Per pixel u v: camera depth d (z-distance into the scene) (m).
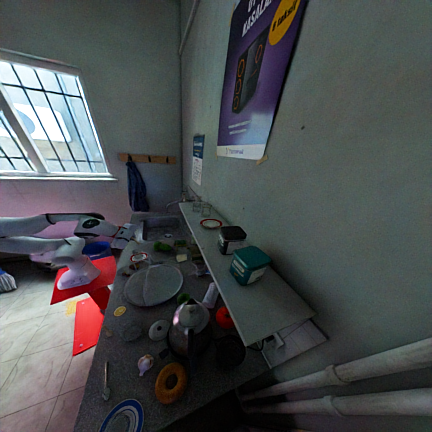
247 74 0.494
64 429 0.811
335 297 0.320
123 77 1.226
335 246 0.307
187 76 1.153
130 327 0.646
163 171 1.787
